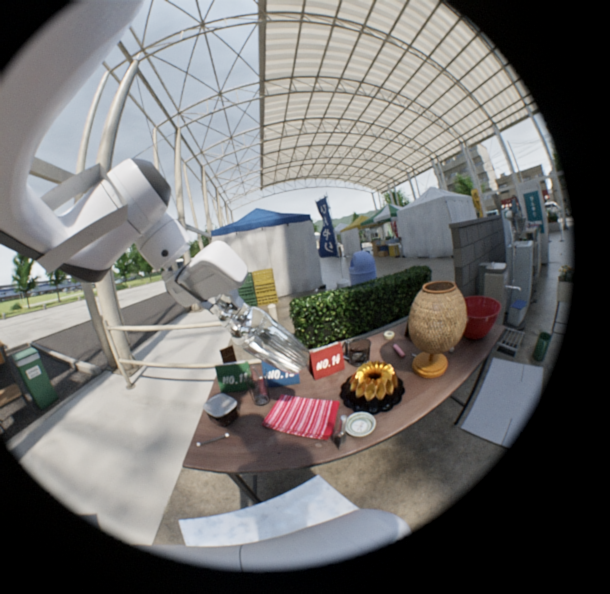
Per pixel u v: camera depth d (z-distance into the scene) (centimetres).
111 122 172.9
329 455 25.1
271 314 134.0
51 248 8.1
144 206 17.0
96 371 145.5
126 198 15.1
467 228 98.4
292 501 13.2
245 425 43.0
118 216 14.2
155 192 17.3
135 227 17.5
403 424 24.4
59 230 9.3
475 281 98.3
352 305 135.0
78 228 12.4
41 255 7.2
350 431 30.5
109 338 136.2
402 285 133.2
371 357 64.8
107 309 169.9
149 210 17.8
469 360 28.0
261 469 24.4
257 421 44.6
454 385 24.4
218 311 31.9
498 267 62.3
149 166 17.0
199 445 33.4
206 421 45.2
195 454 29.3
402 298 137.6
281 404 50.6
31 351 64.9
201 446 33.0
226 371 65.5
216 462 26.9
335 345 66.4
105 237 14.7
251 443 34.7
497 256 96.8
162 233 25.0
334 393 50.9
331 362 64.2
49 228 7.5
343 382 55.4
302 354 32.4
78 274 13.0
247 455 29.9
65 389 90.9
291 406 48.8
